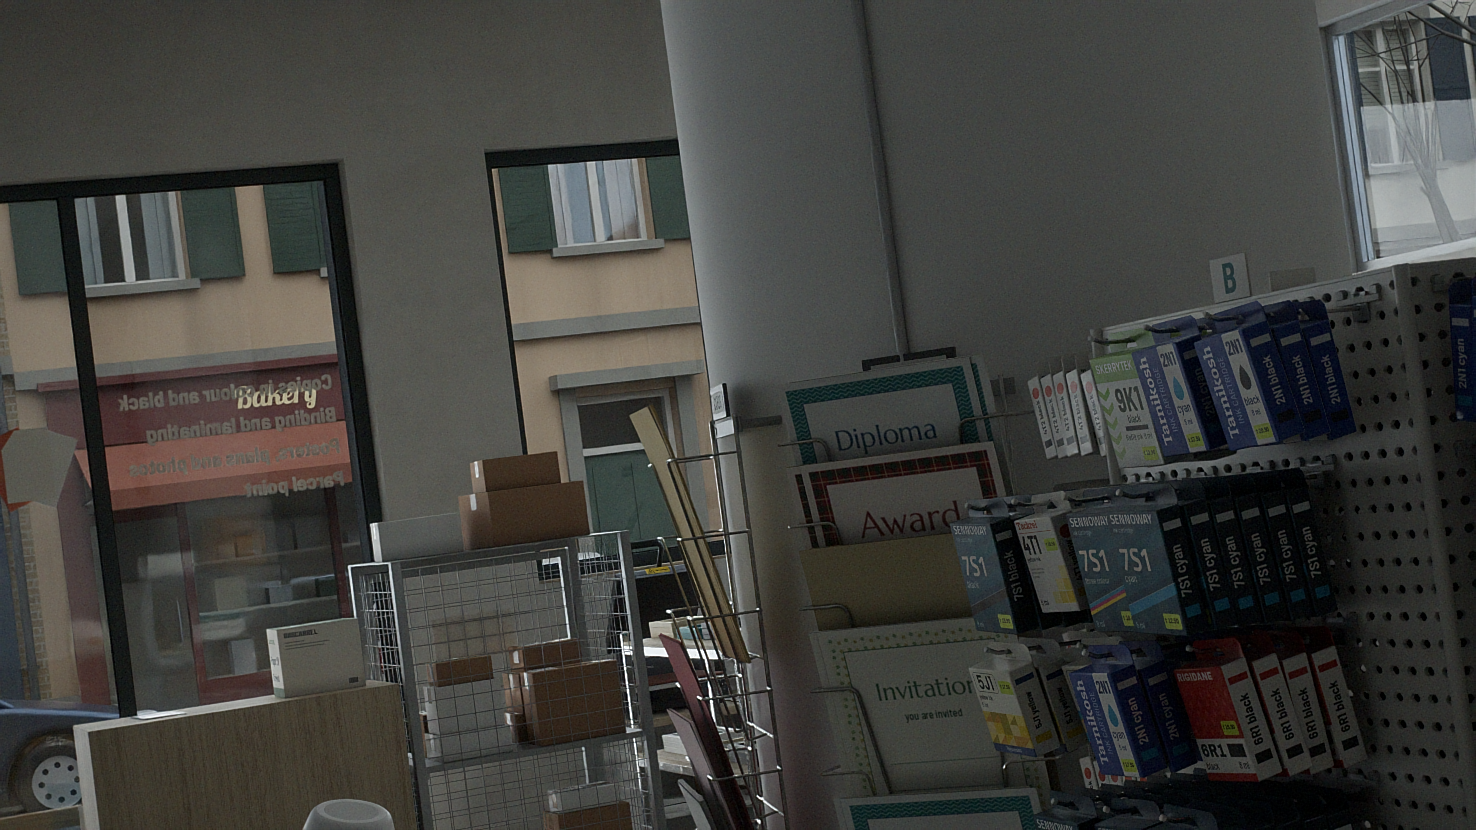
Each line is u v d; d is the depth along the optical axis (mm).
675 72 3248
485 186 9967
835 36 2953
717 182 3134
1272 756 2075
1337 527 2151
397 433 9748
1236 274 2250
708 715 3006
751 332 3094
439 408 9822
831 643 2854
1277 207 2989
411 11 9901
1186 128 2919
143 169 9438
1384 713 2117
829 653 2860
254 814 6676
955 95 2896
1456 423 2039
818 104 2971
